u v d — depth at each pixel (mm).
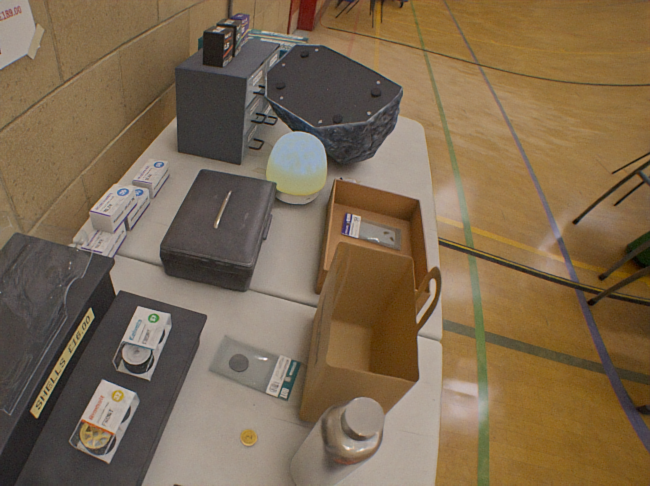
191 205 745
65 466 452
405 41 4300
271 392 610
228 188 782
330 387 479
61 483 438
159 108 1163
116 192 757
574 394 1415
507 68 4073
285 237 823
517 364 1502
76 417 494
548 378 1461
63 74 686
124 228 782
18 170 663
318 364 502
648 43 4712
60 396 511
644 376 1483
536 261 1913
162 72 1094
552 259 1935
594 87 3796
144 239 801
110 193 755
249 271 675
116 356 554
